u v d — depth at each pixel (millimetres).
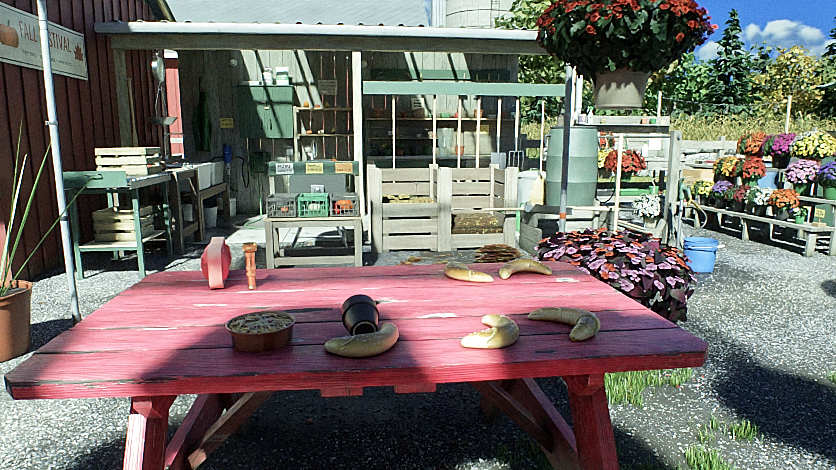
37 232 4515
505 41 6053
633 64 2501
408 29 5716
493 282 1663
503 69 8421
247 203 8314
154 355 1095
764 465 1871
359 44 5864
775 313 3548
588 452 1224
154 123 5700
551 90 6313
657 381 2520
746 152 6751
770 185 8891
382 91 6075
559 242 3021
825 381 2525
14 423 2145
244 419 1436
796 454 1928
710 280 4404
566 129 3344
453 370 1059
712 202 7375
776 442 2016
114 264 4980
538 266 1768
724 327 3284
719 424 2158
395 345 1156
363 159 7941
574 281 1677
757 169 6351
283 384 1024
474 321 1308
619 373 2569
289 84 8064
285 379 1023
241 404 1437
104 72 5864
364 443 2039
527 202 5582
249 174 8237
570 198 5874
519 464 1909
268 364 1056
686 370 2604
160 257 5294
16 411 2240
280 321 1171
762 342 3028
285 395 2433
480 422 2193
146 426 1096
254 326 1124
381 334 1116
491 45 6042
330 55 8059
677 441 2041
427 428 2156
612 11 2319
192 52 7806
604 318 1326
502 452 1985
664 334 1213
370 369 1039
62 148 4921
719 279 4434
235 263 5020
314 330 1247
